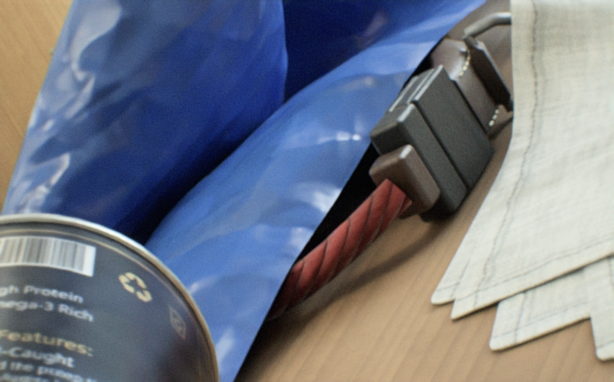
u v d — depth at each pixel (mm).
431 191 481
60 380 307
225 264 490
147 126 560
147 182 568
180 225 549
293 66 711
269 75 613
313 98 556
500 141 529
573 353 381
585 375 369
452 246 473
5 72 3282
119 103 555
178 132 572
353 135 524
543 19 524
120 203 560
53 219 390
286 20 713
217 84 580
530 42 524
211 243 507
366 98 537
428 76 510
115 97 555
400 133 483
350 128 527
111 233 393
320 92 556
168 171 578
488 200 486
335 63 696
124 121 556
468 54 534
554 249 426
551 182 466
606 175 450
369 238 476
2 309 336
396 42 567
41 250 372
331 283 494
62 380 307
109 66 556
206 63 573
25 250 371
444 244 477
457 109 510
